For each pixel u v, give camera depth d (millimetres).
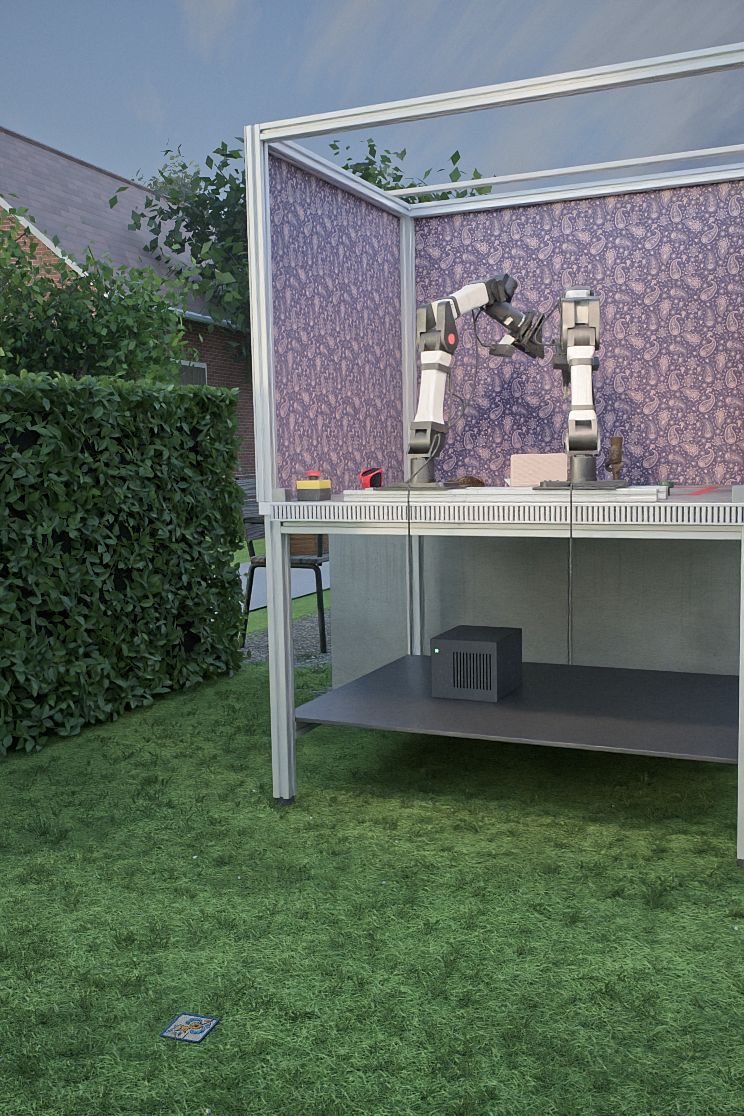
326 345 3156
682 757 2491
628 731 2697
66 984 1947
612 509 2407
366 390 3423
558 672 3417
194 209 22765
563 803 2870
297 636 5547
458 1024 1783
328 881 2382
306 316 3037
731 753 2490
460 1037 1744
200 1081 1639
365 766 3241
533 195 3450
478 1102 1572
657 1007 1826
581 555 3702
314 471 2821
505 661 3093
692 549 3549
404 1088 1609
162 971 1987
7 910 2270
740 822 2405
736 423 3300
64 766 3310
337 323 3220
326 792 3002
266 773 3191
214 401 4411
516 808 2837
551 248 3475
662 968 1946
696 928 2118
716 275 3278
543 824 2701
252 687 4364
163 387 4076
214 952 2057
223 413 4452
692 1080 1617
